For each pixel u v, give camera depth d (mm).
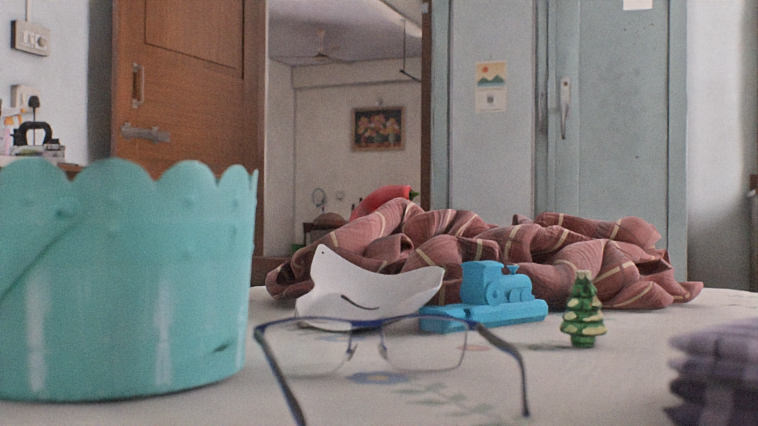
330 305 703
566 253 845
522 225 896
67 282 384
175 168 401
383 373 480
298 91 11767
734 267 3023
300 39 9996
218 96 3600
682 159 2600
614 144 2691
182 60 3401
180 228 406
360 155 11350
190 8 3435
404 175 11076
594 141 2718
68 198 376
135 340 396
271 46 10409
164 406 386
